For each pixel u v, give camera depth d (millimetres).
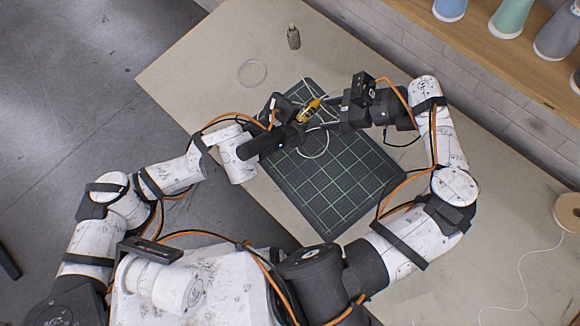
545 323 964
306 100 1250
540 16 756
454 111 1182
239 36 1371
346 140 1188
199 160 872
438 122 806
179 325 603
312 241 1100
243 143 825
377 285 623
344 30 1330
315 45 1321
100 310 654
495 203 1076
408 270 646
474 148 1136
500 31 741
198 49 1373
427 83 845
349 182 1142
